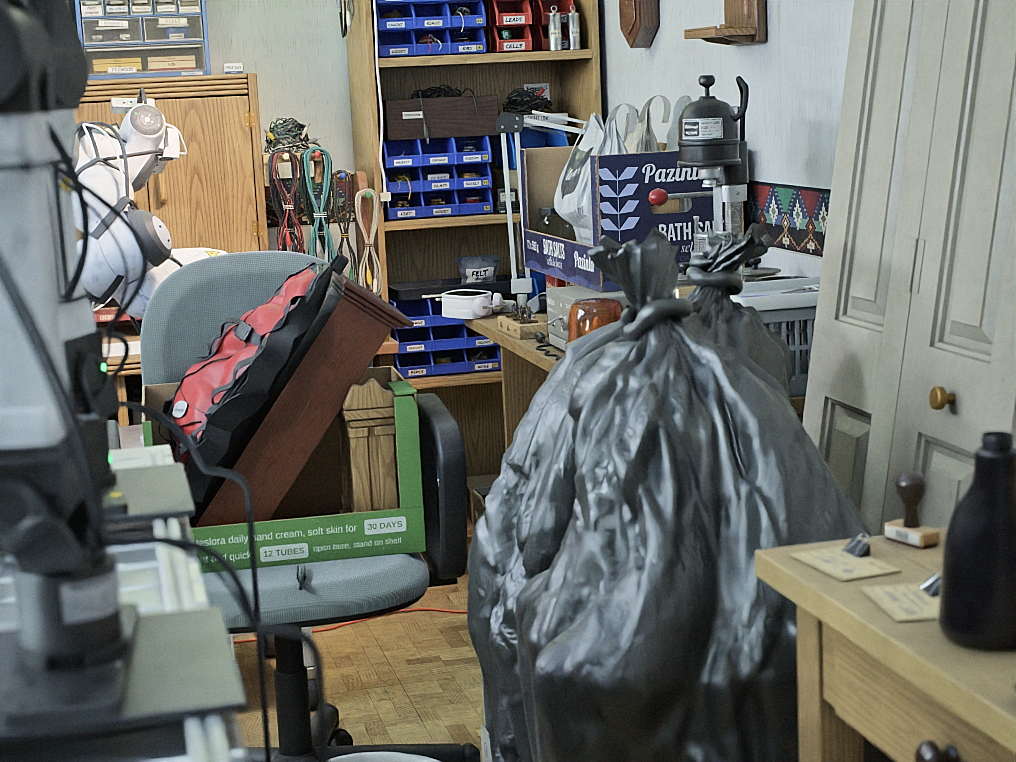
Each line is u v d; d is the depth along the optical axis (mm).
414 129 4211
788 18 3154
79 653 1025
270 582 2654
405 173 4249
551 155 3815
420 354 4426
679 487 1949
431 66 4369
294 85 4389
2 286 932
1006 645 1417
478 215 4242
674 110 3488
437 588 4261
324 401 2769
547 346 3465
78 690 984
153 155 3427
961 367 2260
